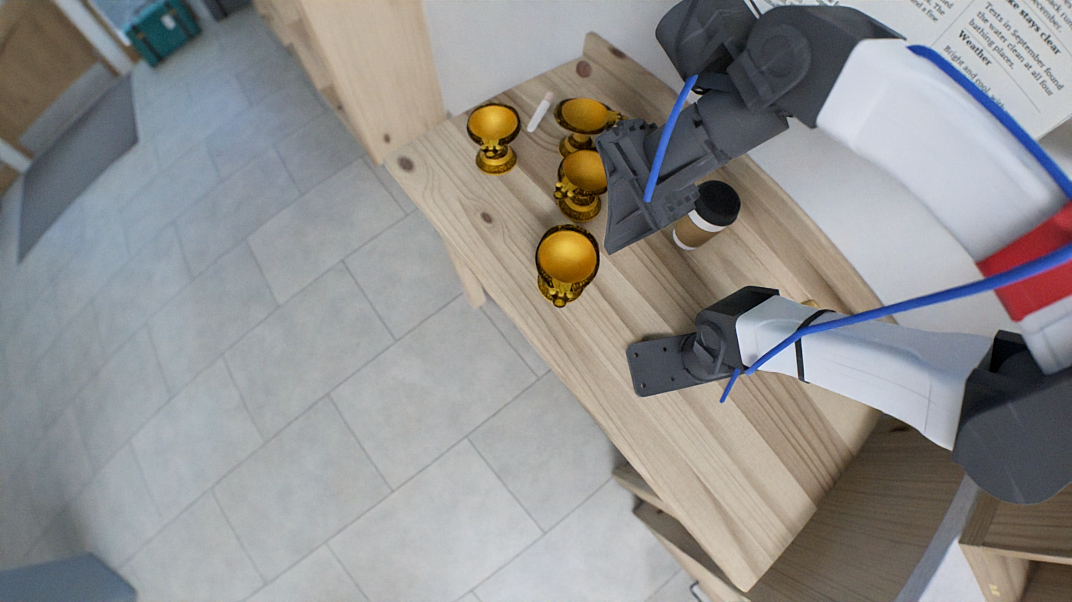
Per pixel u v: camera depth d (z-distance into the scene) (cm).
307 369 116.1
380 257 128.6
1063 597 15.5
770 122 21.6
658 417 44.8
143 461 101.8
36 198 131.9
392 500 106.3
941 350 16.5
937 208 13.0
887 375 19.3
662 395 45.6
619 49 57.0
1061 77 9.4
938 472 35.8
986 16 11.6
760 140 23.4
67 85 134.4
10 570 49.4
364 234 130.9
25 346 107.9
